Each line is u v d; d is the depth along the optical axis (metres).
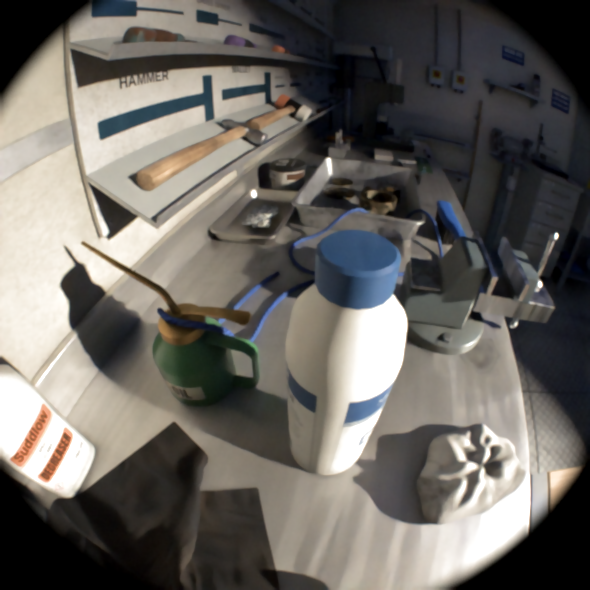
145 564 0.174
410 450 0.297
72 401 0.322
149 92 0.368
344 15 1.579
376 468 0.284
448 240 0.655
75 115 0.258
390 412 0.340
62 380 0.306
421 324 0.428
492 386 0.351
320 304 0.169
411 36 1.547
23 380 0.190
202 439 0.314
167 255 0.521
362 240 0.165
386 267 0.145
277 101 0.783
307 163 1.105
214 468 0.286
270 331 0.453
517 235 1.919
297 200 0.689
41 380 0.269
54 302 0.305
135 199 0.327
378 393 0.181
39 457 0.184
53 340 0.306
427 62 1.639
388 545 0.208
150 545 0.198
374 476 0.276
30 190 0.239
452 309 0.395
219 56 0.509
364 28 1.612
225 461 0.294
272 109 0.783
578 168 1.549
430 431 0.313
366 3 1.468
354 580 0.179
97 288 0.383
